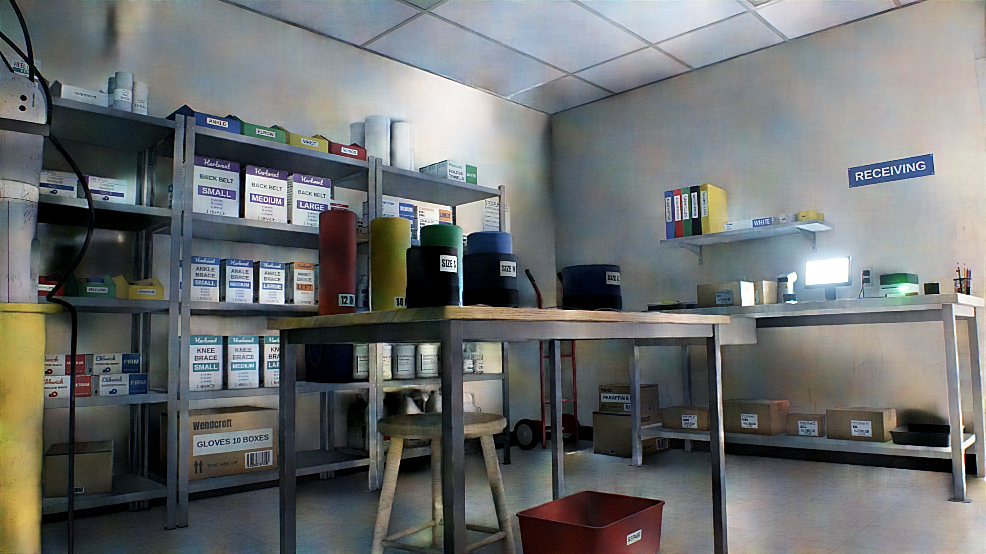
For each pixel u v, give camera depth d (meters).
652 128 4.544
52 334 2.691
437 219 3.724
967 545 2.102
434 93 4.323
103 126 2.613
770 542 2.240
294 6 3.418
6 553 0.856
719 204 4.041
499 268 1.597
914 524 2.374
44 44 2.739
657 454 4.103
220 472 2.768
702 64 4.257
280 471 1.754
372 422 3.242
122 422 2.857
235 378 2.833
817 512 2.605
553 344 2.571
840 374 3.635
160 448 2.878
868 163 3.588
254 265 2.981
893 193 3.495
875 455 3.483
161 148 2.944
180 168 2.673
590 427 4.762
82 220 2.652
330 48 3.776
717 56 4.136
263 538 2.418
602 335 1.696
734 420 3.503
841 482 3.132
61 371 2.421
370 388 3.250
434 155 4.282
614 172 4.742
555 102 4.902
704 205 3.941
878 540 2.207
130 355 2.601
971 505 2.598
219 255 3.230
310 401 3.521
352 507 2.889
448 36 3.811
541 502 2.923
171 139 2.864
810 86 3.823
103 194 2.509
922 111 3.413
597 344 4.767
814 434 3.265
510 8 3.503
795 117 3.876
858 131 3.631
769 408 3.369
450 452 1.306
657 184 4.497
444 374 1.329
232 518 2.711
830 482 3.142
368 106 3.938
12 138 0.913
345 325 1.569
